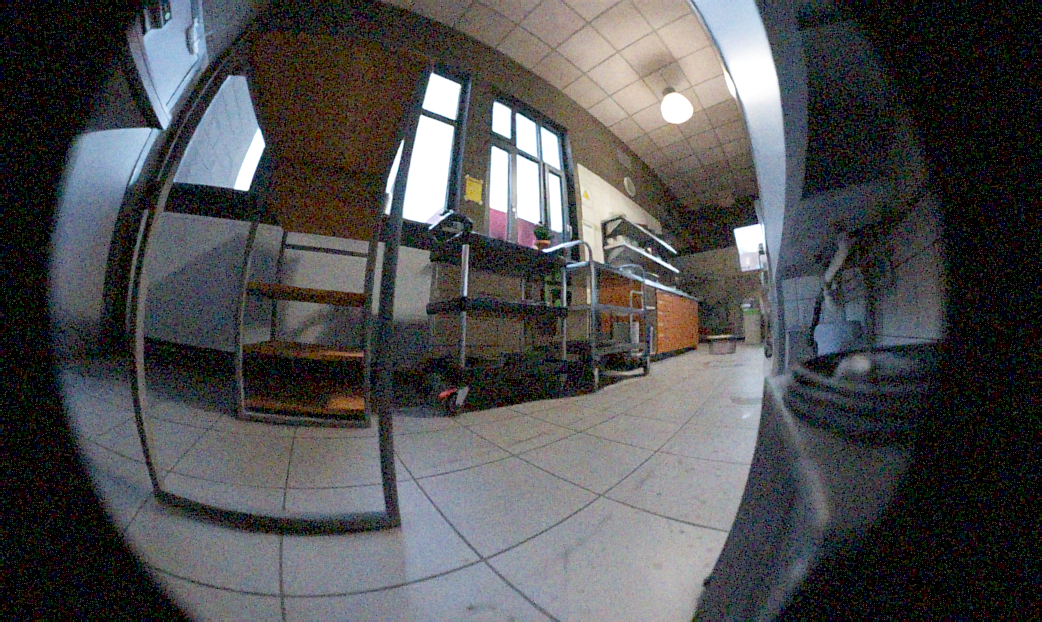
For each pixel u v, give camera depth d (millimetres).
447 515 396
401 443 726
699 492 369
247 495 271
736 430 610
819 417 65
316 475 440
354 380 1488
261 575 121
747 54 143
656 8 1620
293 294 816
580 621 146
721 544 201
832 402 58
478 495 479
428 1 1844
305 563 185
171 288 732
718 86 2419
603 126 3923
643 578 196
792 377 120
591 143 3529
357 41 399
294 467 440
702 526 265
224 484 261
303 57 378
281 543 203
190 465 243
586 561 261
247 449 429
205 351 937
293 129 618
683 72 2428
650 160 4695
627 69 2680
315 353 779
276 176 748
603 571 232
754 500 115
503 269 1705
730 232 5539
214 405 584
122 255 503
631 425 877
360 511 359
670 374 1878
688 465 496
